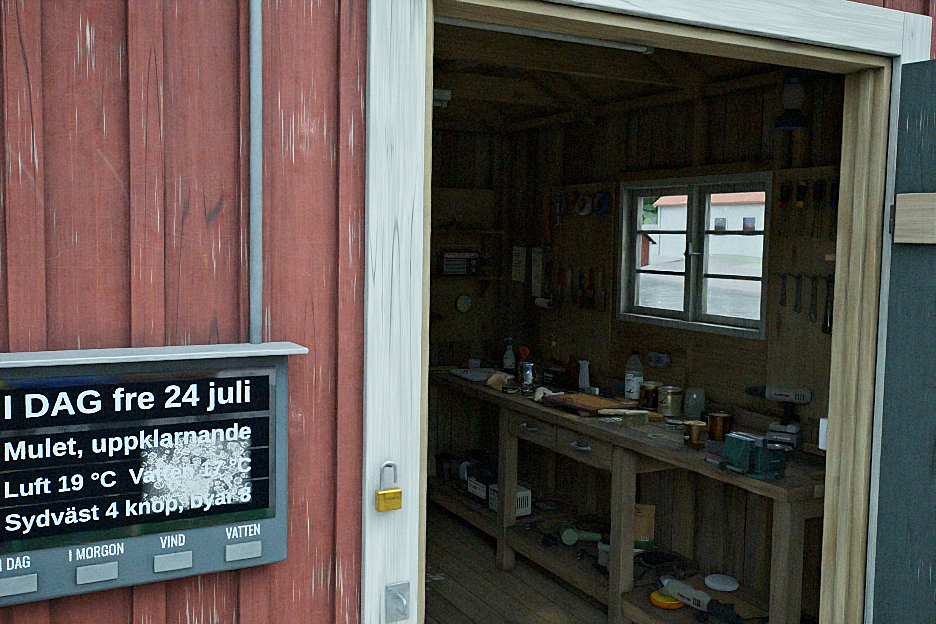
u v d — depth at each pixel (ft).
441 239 17.879
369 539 4.605
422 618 4.866
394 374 4.603
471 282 18.268
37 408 3.753
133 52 3.959
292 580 4.531
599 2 5.025
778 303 12.015
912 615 6.125
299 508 4.520
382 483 4.548
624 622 12.195
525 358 17.578
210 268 4.227
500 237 18.479
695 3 5.344
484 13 4.942
